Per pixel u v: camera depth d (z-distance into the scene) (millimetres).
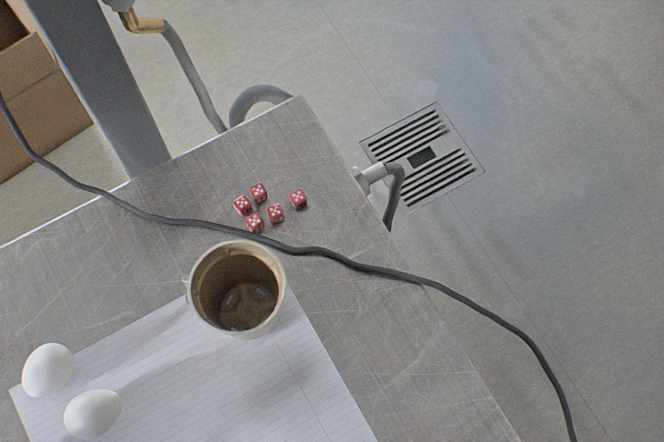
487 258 1829
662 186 1876
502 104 1962
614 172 1892
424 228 1858
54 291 931
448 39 2029
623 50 2003
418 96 1976
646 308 1779
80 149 1953
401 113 1961
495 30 2034
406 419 870
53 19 822
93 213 963
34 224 1890
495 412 870
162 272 935
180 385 890
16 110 1773
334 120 1960
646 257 1819
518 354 1752
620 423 1696
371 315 911
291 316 913
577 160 1905
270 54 2029
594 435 1690
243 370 893
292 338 904
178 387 889
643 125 1931
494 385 1731
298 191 948
